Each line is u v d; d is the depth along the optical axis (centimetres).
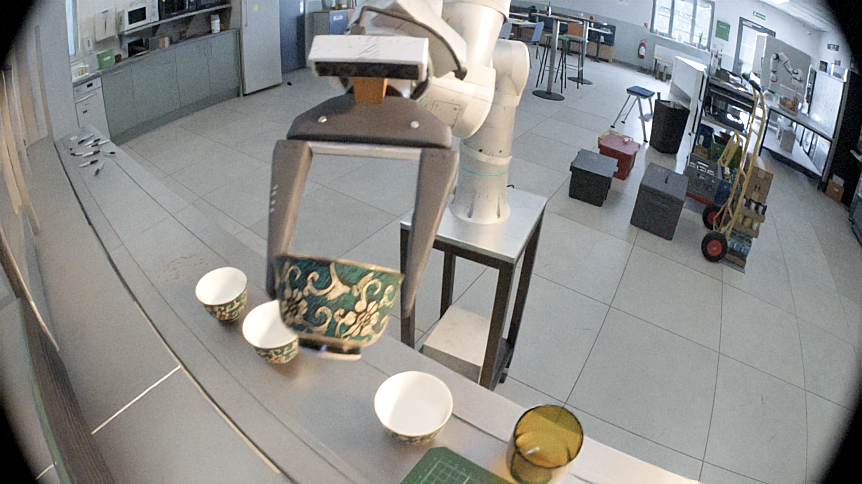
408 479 42.7
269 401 50.1
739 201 205.5
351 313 24.2
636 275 215.3
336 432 47.7
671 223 240.3
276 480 36.1
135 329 50.4
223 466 36.2
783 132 407.6
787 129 405.3
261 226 241.3
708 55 740.6
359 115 34.1
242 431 46.2
